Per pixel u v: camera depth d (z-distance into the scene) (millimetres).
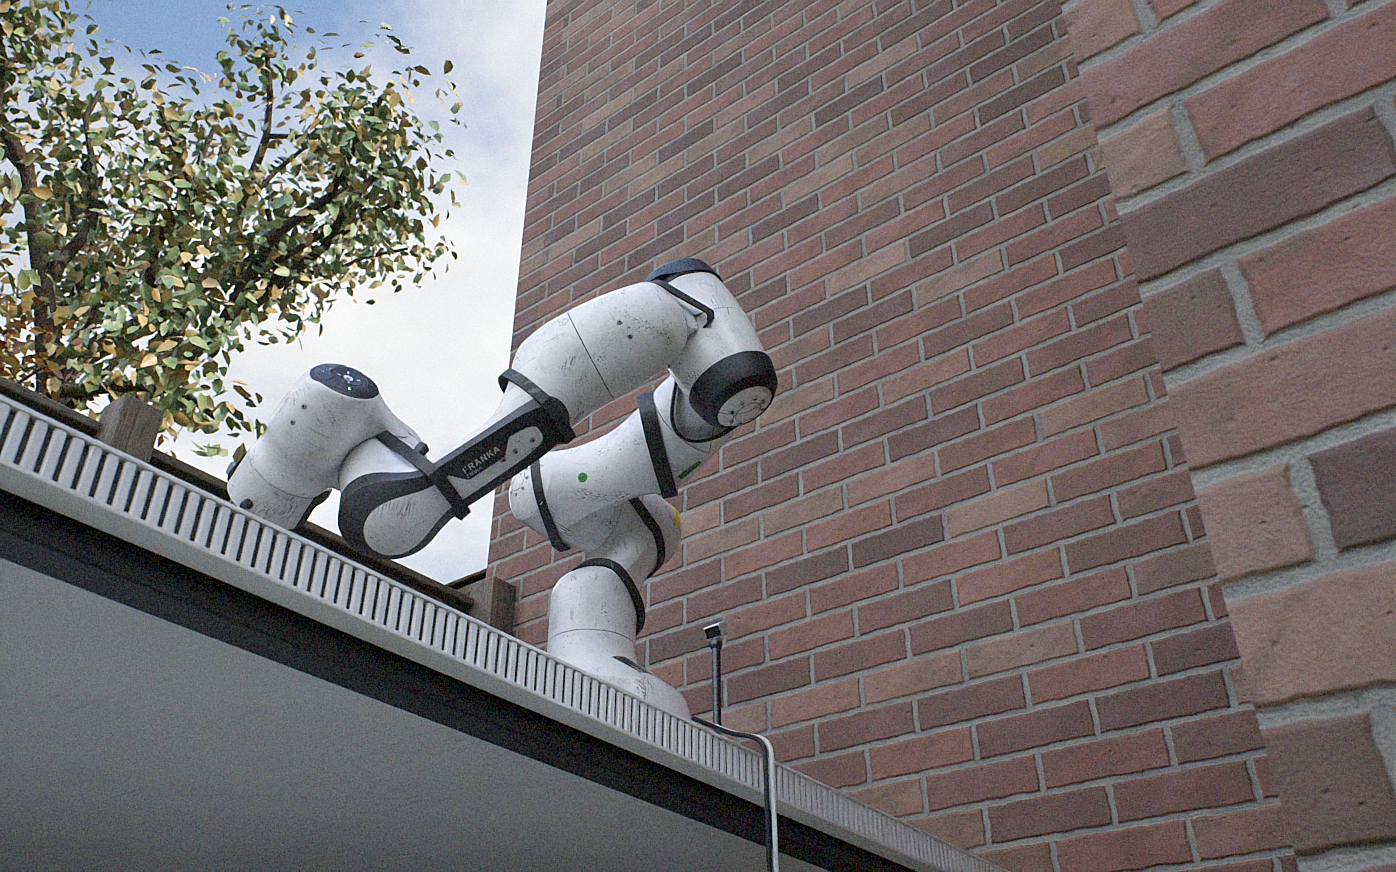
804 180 3138
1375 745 585
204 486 2589
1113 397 2256
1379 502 633
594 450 1481
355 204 9726
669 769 1226
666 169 3582
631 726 1138
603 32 4231
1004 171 2693
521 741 1080
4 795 1380
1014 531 2264
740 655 2560
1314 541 646
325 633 923
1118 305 2340
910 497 2457
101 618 955
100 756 1255
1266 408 696
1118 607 2066
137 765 1280
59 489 741
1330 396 675
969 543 2317
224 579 847
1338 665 611
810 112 3251
